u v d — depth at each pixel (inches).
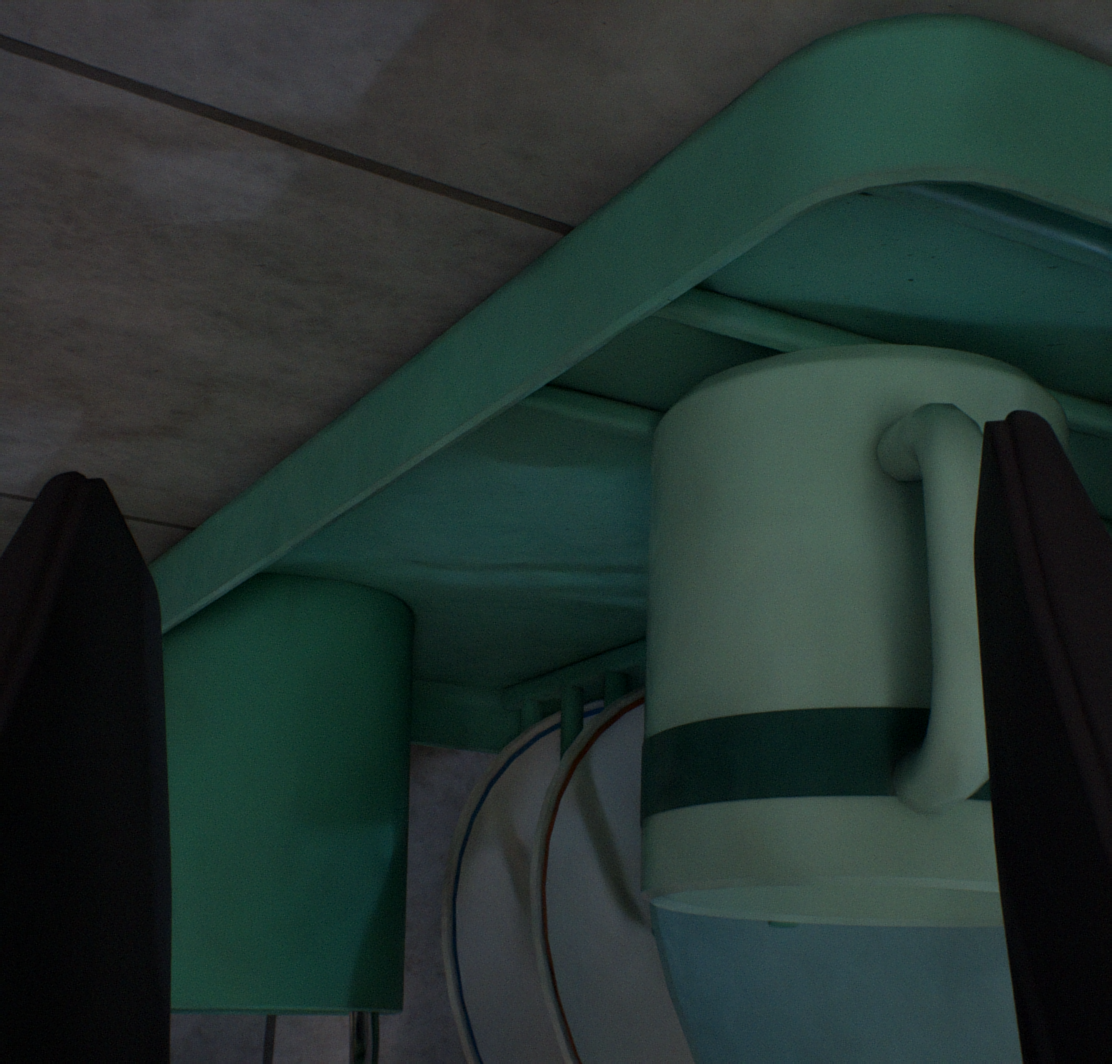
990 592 3.52
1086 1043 3.03
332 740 17.21
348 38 8.76
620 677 20.58
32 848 3.29
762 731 10.30
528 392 10.36
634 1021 17.86
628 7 8.45
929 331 11.39
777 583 10.57
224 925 16.34
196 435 14.54
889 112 7.86
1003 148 7.84
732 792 10.31
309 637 17.44
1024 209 9.48
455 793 24.26
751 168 8.42
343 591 17.78
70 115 9.58
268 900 16.46
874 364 10.87
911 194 9.13
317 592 17.63
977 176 7.76
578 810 19.12
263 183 10.24
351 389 13.42
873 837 9.84
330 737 17.20
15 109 9.54
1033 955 3.42
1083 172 8.08
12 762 3.21
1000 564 3.35
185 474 15.56
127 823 3.73
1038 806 3.18
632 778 20.04
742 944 16.54
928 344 11.59
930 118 7.81
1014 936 3.62
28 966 3.28
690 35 8.67
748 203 8.39
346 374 13.12
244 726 17.02
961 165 7.74
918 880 9.76
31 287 11.76
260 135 9.71
